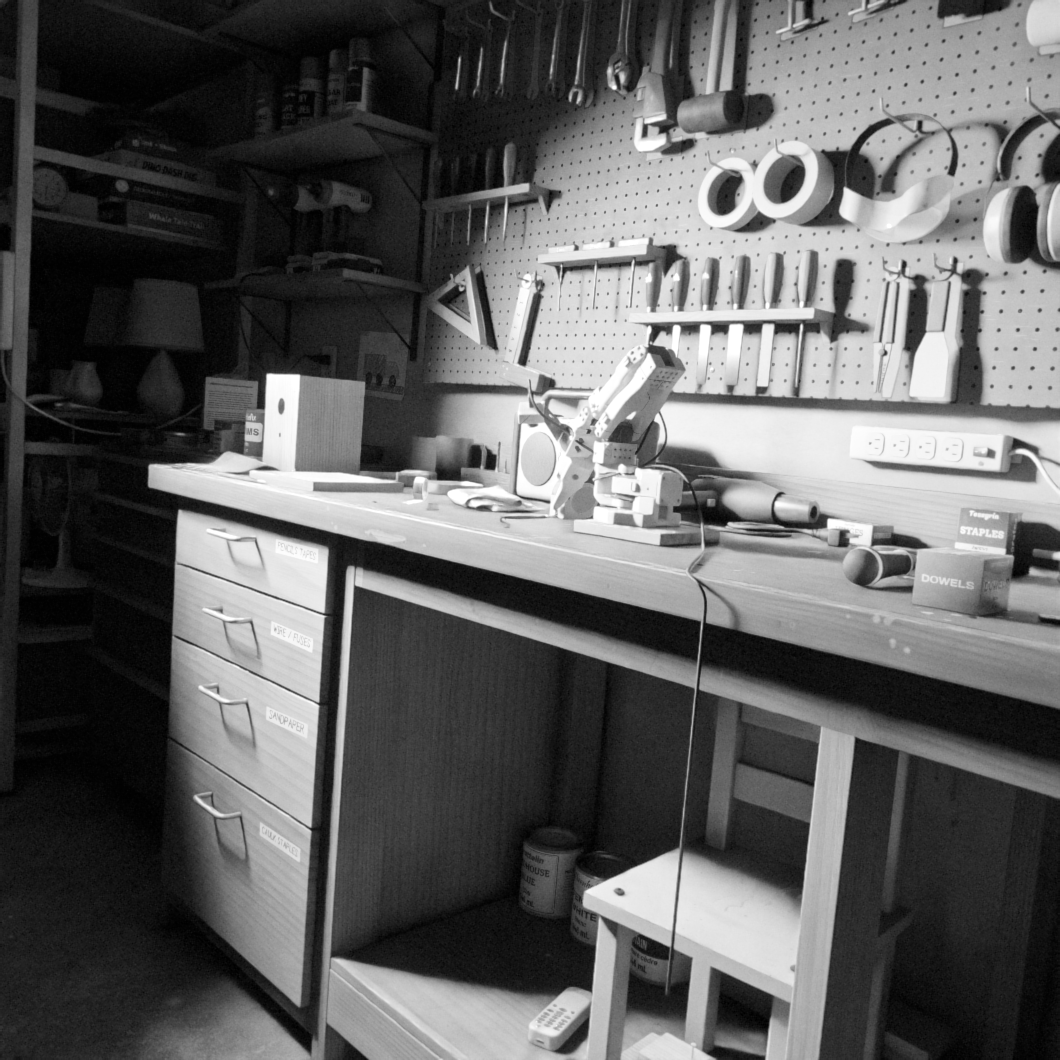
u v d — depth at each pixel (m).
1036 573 1.278
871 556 1.006
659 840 1.906
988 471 1.458
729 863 1.344
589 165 1.961
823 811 0.964
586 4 1.939
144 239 2.825
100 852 2.360
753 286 1.691
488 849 1.855
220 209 3.172
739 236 1.710
